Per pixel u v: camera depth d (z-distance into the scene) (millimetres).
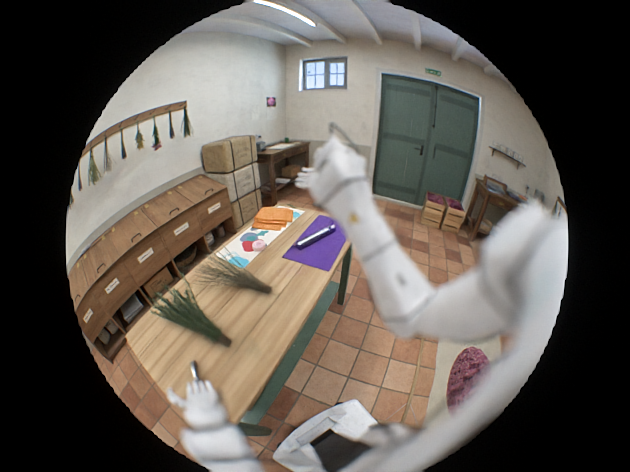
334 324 1575
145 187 1529
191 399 282
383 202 3469
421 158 2927
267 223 1224
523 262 102
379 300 365
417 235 2641
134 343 510
